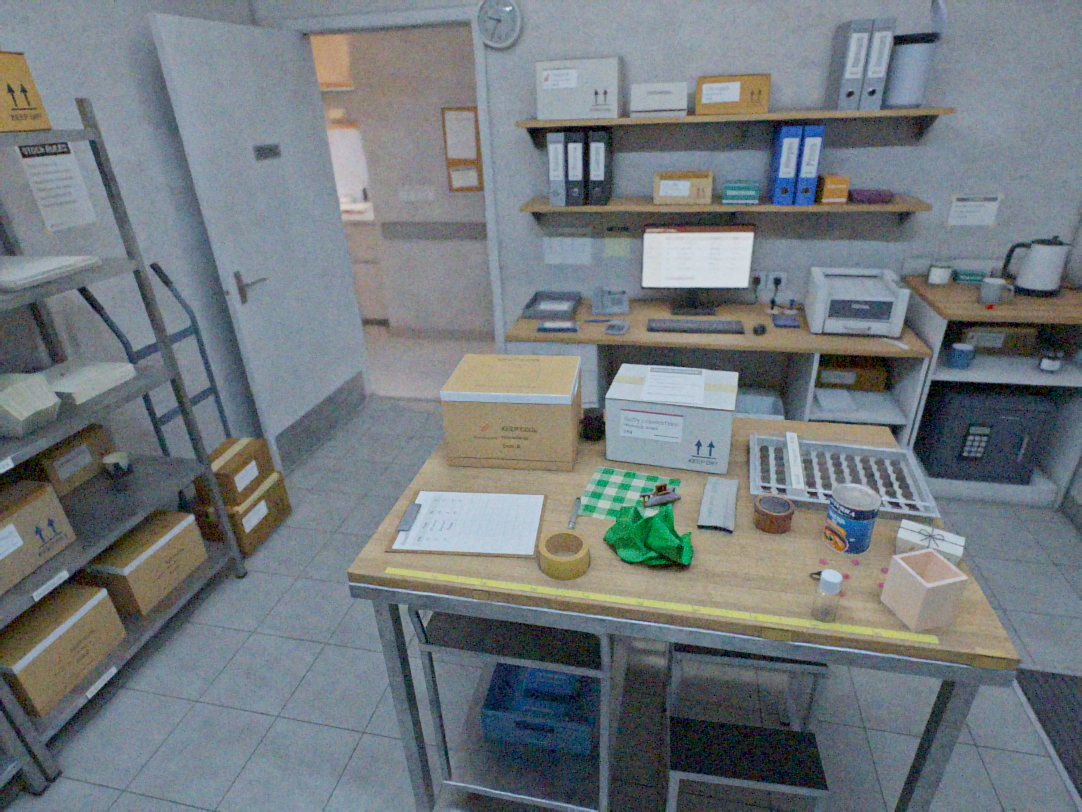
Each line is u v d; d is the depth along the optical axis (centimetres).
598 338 283.0
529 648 136.9
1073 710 188.8
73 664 190.0
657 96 267.2
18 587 173.3
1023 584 237.1
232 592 248.8
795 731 161.6
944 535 119.4
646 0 273.8
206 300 293.4
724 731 162.3
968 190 280.4
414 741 149.9
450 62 414.0
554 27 286.0
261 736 191.3
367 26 302.7
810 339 272.3
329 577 254.7
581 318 309.3
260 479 274.1
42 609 191.9
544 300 338.0
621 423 151.6
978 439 271.9
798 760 154.6
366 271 516.4
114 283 245.3
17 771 183.9
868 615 108.6
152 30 233.1
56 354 221.4
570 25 284.3
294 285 320.4
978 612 108.3
